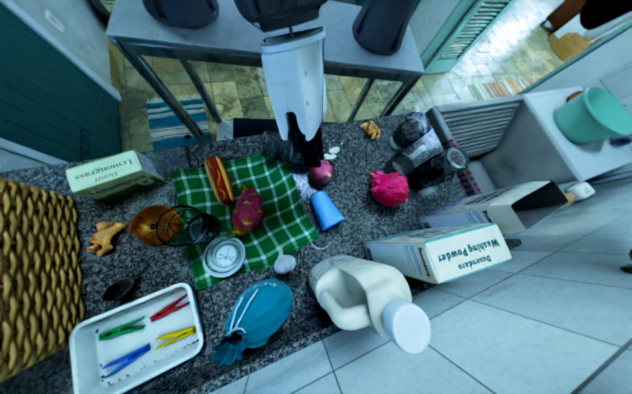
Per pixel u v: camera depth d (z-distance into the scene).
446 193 0.554
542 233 0.498
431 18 1.683
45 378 0.293
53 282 0.291
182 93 1.462
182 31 0.531
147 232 0.356
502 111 0.808
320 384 0.230
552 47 2.885
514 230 0.306
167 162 0.425
